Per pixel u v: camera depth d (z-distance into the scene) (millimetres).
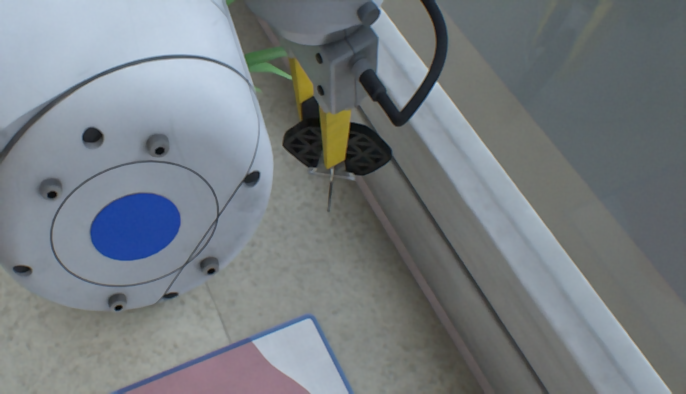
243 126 271
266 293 718
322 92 537
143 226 284
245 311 708
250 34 913
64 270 291
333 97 526
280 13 479
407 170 707
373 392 661
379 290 717
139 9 275
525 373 608
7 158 262
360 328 695
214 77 268
